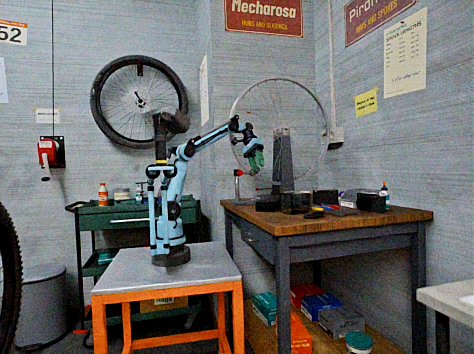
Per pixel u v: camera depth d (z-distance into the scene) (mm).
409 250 1180
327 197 1293
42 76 1968
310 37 1813
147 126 2154
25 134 1949
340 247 998
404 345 1220
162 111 742
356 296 1516
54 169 1998
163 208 998
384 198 1055
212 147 1739
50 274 1740
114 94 2090
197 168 2256
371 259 1399
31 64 1950
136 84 2127
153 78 2158
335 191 1297
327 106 1715
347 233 981
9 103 1922
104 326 924
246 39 1705
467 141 942
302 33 1793
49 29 1974
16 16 1923
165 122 751
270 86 1749
